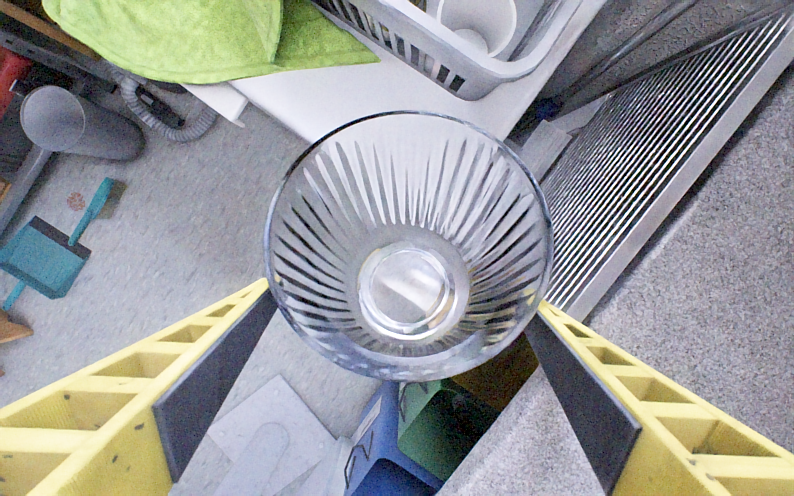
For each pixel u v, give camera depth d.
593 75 0.733
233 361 0.077
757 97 0.305
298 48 0.364
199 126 1.166
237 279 1.256
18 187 1.120
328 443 1.307
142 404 0.051
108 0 0.372
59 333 1.272
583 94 0.892
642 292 0.371
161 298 1.261
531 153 0.773
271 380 1.281
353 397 1.303
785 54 0.301
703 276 0.370
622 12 0.623
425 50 0.305
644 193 0.331
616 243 0.321
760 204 0.362
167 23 0.366
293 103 0.378
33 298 1.258
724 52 0.362
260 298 0.091
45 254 1.239
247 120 1.200
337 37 0.355
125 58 0.373
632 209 0.332
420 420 1.058
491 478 0.392
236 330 0.078
